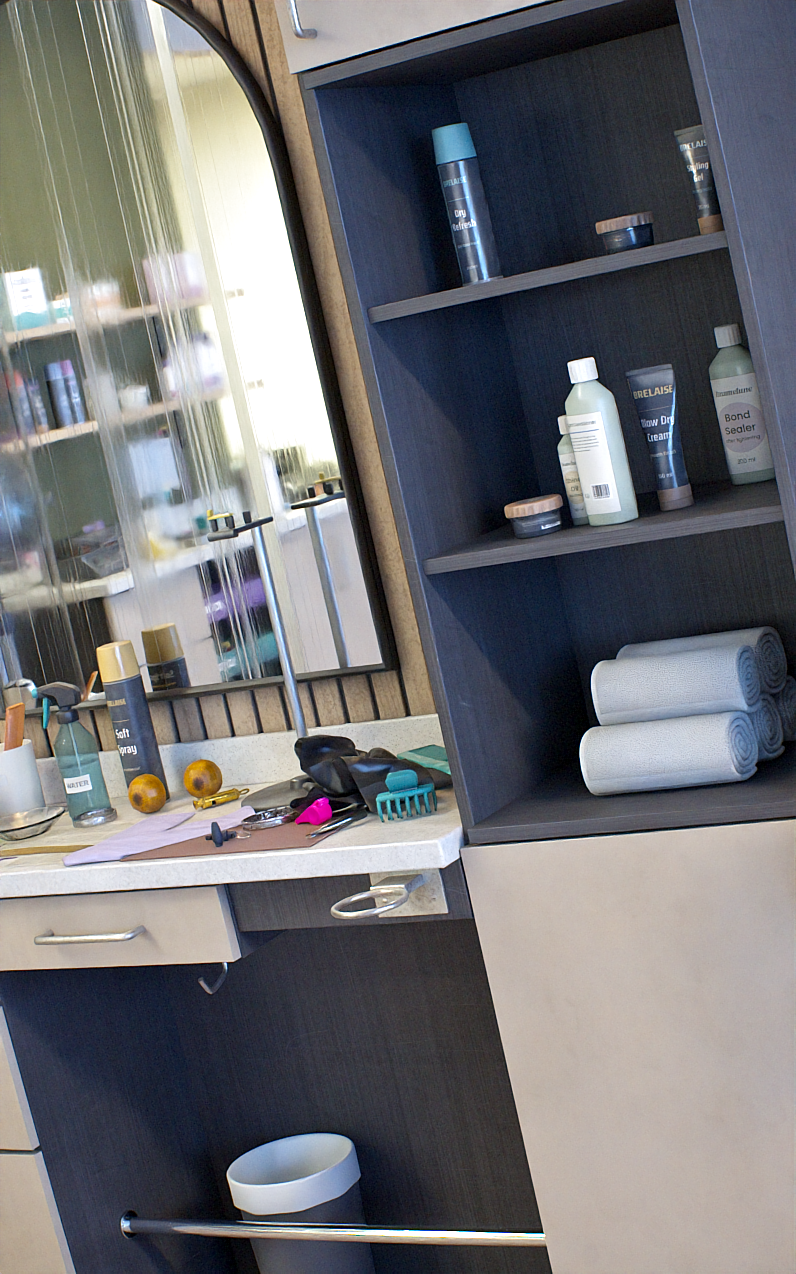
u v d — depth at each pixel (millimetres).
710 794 2610
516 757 2835
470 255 2708
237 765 3295
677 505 2634
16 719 3351
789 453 2438
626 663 2712
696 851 2566
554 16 2425
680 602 2911
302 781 3098
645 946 2626
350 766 2875
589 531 2605
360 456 3090
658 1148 2678
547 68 2835
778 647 2751
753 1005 2573
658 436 2630
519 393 2956
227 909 2907
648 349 2855
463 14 2477
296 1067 3388
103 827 3210
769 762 2700
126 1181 3330
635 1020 2654
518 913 2701
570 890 2659
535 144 2867
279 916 2878
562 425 2678
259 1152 3357
